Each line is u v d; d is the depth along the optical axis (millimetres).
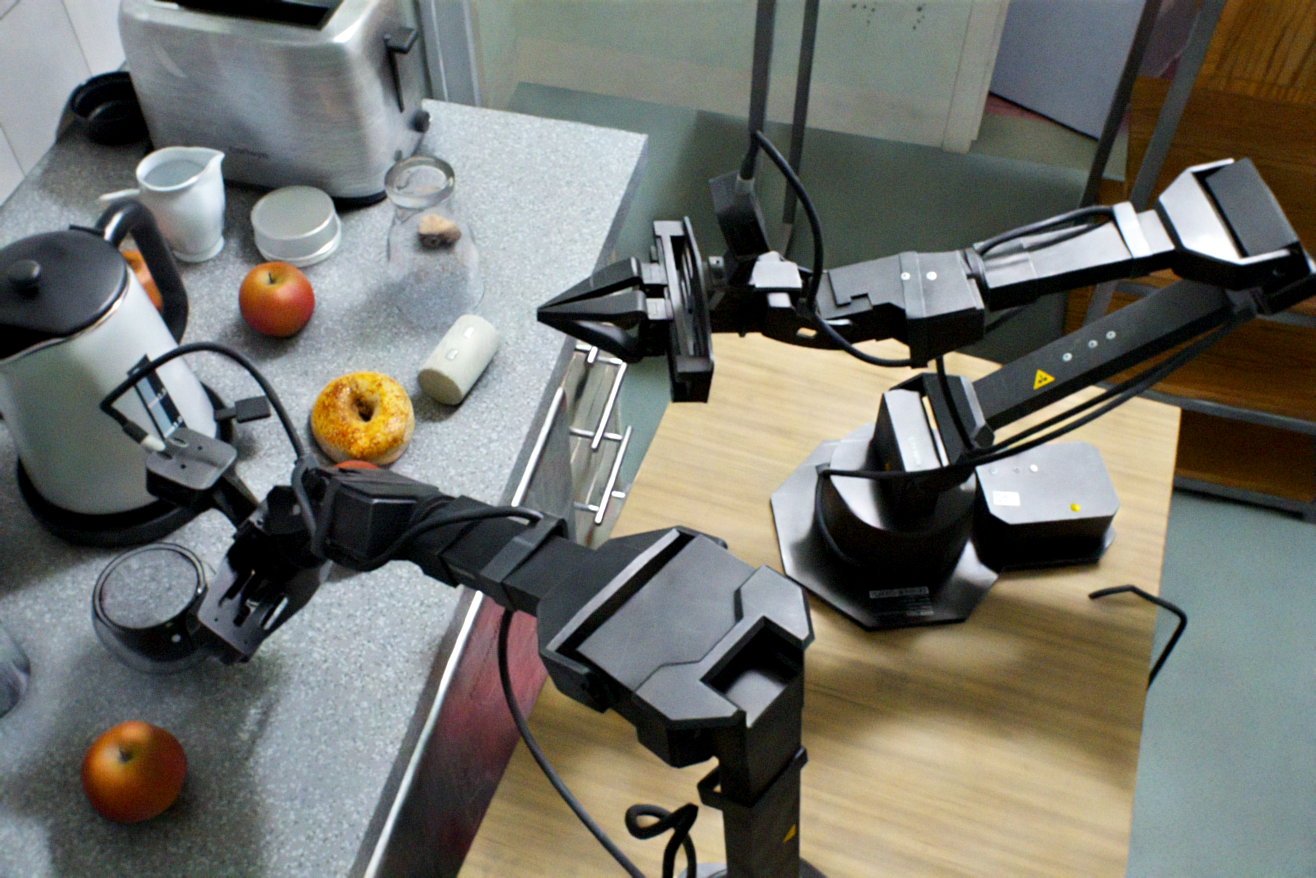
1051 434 963
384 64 1282
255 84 1252
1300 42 1598
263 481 1132
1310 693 2027
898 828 1005
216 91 1270
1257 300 942
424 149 1416
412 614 1049
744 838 673
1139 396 2114
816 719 1063
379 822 964
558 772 1032
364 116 1277
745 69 2828
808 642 597
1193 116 2163
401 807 1019
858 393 1284
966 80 2700
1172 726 1990
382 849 996
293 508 857
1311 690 2030
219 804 948
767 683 603
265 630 880
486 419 1177
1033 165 2822
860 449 1134
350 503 765
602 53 2887
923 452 1057
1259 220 907
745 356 1314
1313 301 1893
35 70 1363
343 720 990
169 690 1005
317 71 1229
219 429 1140
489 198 1366
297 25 1230
